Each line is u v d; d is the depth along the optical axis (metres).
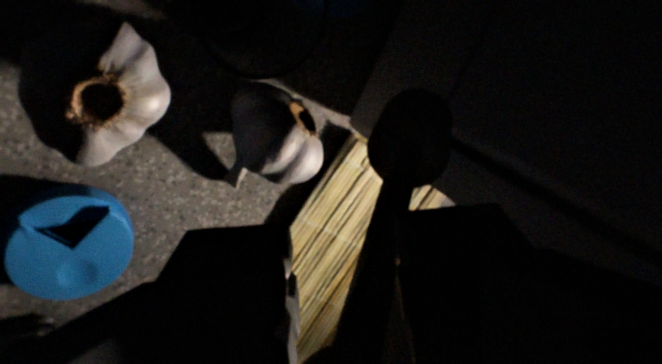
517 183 0.246
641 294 0.050
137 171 0.312
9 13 0.253
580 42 0.228
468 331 0.066
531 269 0.057
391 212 0.094
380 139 0.130
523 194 0.235
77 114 0.213
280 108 0.294
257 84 0.297
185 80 0.302
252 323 0.066
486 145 0.255
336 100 0.354
